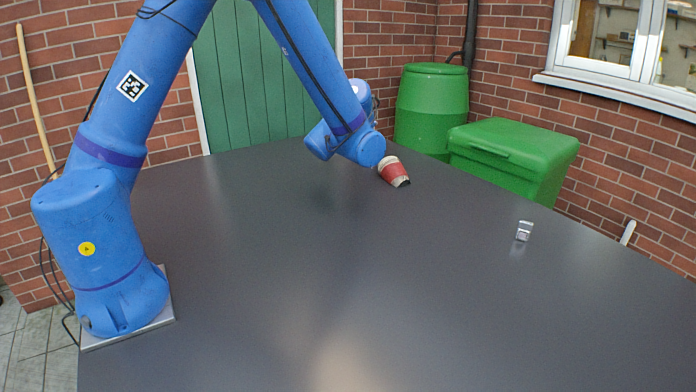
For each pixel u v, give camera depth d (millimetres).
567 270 680
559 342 509
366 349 532
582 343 498
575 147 1219
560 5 1527
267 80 1761
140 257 560
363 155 791
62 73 1175
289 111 1916
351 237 834
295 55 620
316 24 600
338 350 532
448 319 583
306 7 573
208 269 725
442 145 1933
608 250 732
